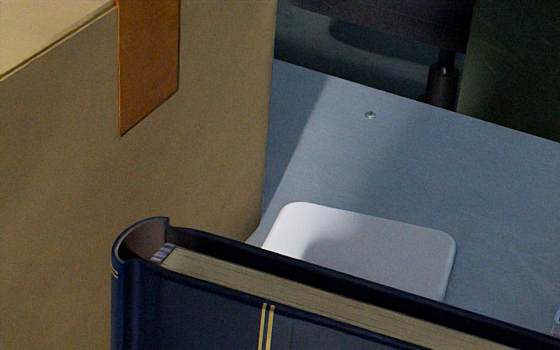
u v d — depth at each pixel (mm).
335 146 798
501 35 1238
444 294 675
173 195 575
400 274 675
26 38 434
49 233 474
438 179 788
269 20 632
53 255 482
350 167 780
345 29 2675
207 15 555
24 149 440
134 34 491
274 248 673
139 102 512
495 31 1238
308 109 831
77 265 503
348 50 2594
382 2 1732
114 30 476
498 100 1277
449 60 1984
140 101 512
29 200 453
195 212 607
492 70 1261
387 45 2650
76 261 501
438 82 1992
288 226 693
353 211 739
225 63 592
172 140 556
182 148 569
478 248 731
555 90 1255
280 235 684
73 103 463
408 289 665
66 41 444
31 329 483
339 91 860
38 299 481
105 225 516
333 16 1738
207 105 585
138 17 490
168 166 560
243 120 635
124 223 533
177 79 542
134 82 502
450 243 709
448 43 1720
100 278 527
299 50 2550
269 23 633
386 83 2504
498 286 703
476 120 864
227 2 573
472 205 770
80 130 473
